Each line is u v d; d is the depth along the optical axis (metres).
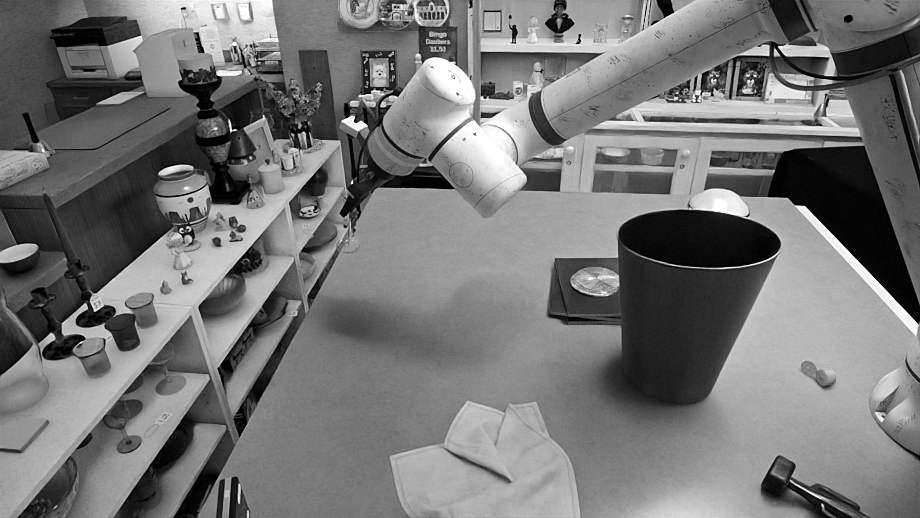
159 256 1.641
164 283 1.458
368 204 1.737
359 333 1.192
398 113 0.907
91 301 1.343
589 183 2.942
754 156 2.778
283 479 0.878
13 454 1.018
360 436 0.951
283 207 1.939
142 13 4.146
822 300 1.260
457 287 1.335
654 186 3.375
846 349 1.115
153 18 4.156
